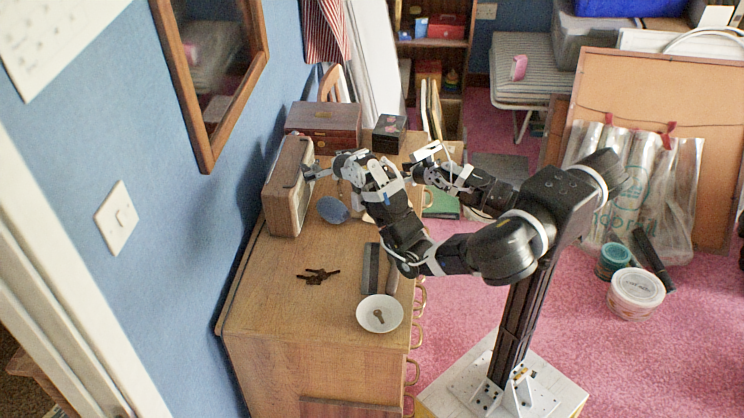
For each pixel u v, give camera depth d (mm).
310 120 1680
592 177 1061
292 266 1395
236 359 1368
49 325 774
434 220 2739
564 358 2170
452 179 1366
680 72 2553
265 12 1523
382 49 2546
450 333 2264
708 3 2813
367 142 1761
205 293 1249
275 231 1448
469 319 2311
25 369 1274
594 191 1002
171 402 1119
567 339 2231
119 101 852
